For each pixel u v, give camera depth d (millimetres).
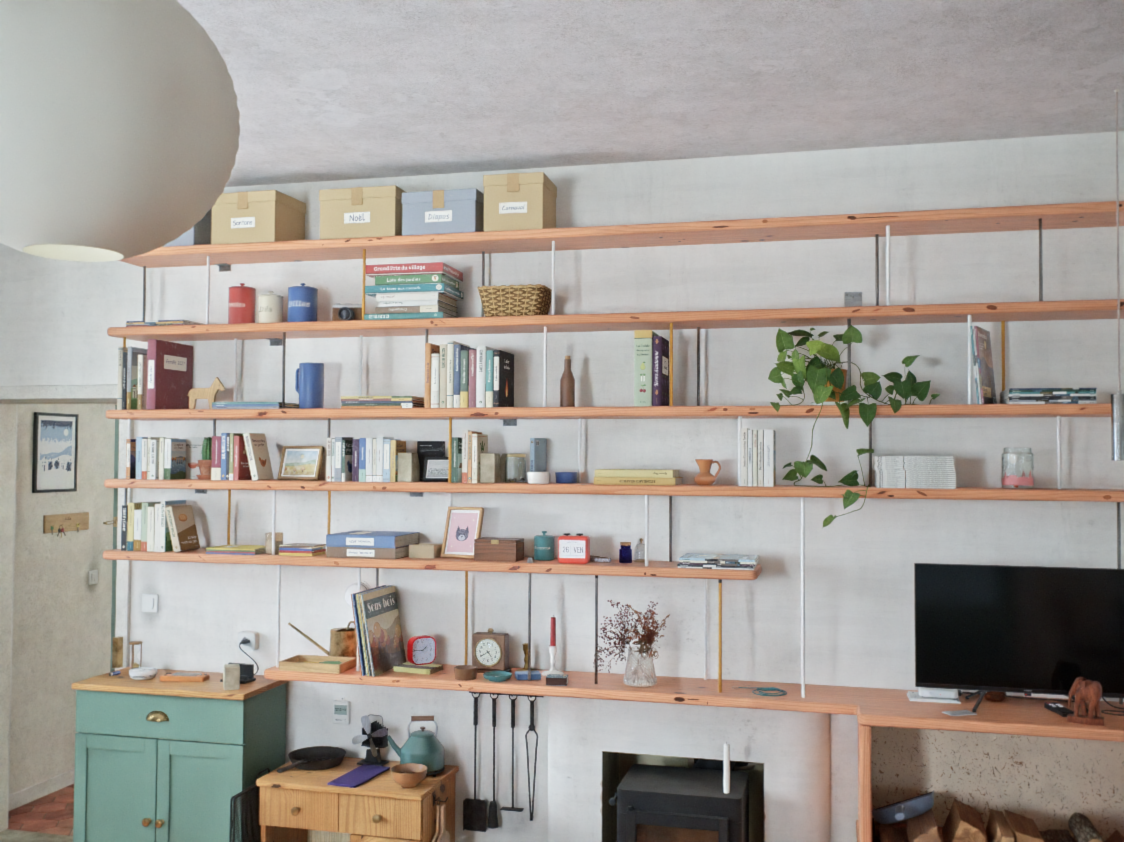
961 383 4015
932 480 3790
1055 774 3894
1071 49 3135
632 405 4314
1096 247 3918
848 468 4104
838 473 4112
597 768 4200
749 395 4203
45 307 4999
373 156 4284
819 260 4155
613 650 4035
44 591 5973
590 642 4325
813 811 4015
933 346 4043
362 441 4340
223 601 4728
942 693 3826
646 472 4035
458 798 4438
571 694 4010
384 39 3082
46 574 5988
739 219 3973
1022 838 3517
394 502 4548
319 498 4632
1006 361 3979
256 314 4734
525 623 4393
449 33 3036
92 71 1540
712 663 4204
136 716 4405
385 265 4307
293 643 4640
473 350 4221
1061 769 3890
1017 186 3990
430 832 4162
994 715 3622
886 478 3831
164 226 1731
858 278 4117
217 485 4451
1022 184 3986
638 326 4178
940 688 3864
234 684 4348
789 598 4141
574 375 4376
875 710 3682
